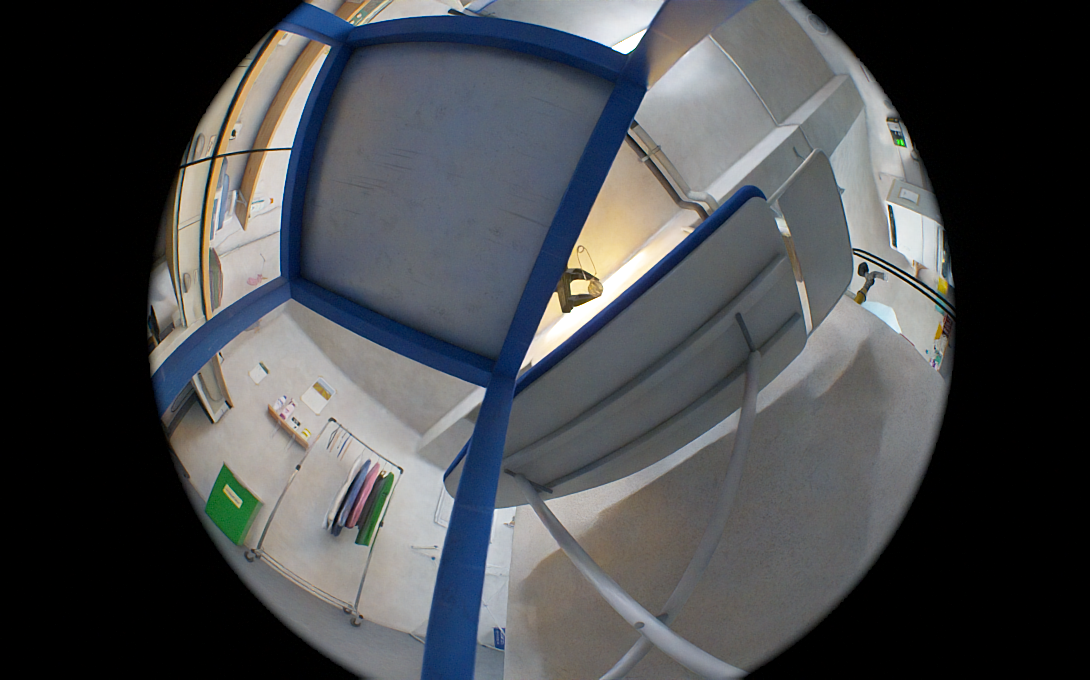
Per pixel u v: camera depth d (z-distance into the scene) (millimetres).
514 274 323
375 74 181
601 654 196
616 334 356
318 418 1596
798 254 289
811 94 743
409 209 282
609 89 215
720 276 313
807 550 140
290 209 231
